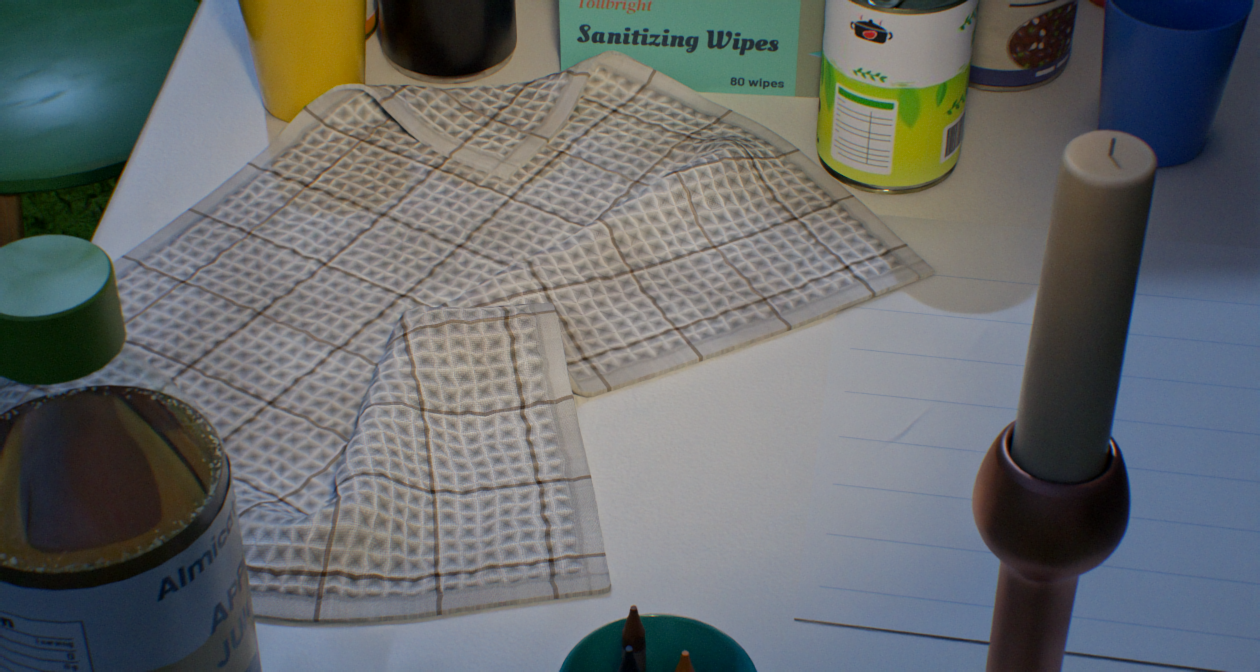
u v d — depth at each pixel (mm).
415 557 900
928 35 1045
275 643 870
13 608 702
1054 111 1162
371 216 1086
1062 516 680
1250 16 1233
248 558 892
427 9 1152
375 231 1076
